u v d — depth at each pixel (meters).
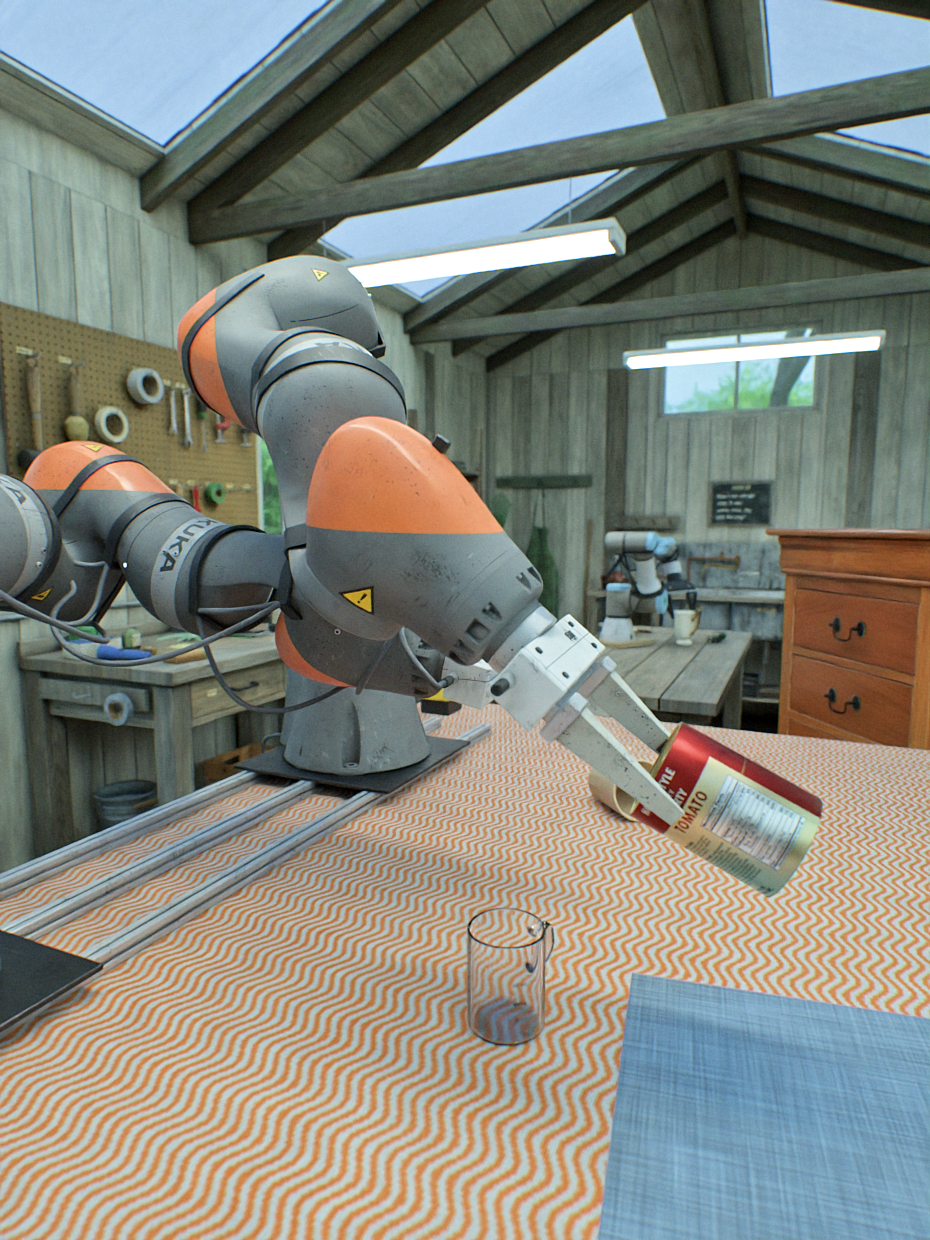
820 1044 0.608
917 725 1.523
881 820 1.074
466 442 5.413
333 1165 0.495
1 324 2.264
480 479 4.708
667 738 0.620
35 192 2.367
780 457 4.975
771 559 5.032
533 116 3.272
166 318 2.868
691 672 2.346
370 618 0.602
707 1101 0.548
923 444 4.654
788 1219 0.455
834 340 3.662
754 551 5.067
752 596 4.610
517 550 0.592
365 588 0.579
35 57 2.194
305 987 0.685
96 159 2.558
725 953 0.740
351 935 0.771
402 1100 0.551
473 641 0.568
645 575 2.740
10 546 0.738
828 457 4.865
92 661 0.788
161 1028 0.629
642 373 5.255
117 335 2.641
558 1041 0.614
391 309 4.370
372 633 0.614
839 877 0.900
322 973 0.706
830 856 0.957
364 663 0.799
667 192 4.271
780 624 4.563
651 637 3.069
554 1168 0.493
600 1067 0.584
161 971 0.709
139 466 0.940
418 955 0.736
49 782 2.402
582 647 0.612
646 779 0.536
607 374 5.349
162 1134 0.520
